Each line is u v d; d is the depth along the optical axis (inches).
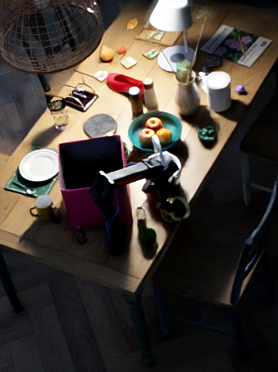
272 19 184.58
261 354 172.48
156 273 166.30
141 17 192.57
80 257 157.09
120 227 151.70
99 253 156.84
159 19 172.03
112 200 145.10
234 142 206.03
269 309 178.08
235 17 187.05
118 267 154.28
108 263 155.18
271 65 176.68
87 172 164.76
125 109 176.84
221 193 197.82
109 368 176.77
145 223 158.92
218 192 198.15
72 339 182.35
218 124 169.88
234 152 204.23
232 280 162.32
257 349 173.28
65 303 187.95
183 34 179.37
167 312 182.03
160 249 154.98
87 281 190.28
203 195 198.42
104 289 188.25
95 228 160.34
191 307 181.70
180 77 169.48
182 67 175.57
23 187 169.14
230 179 199.73
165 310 172.58
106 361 177.83
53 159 171.38
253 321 177.12
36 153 172.93
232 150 204.70
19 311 188.63
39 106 225.12
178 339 177.81
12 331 186.20
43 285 191.78
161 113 170.19
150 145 167.26
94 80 183.47
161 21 171.82
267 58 178.05
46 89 200.68
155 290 166.63
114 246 154.22
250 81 175.11
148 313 182.72
